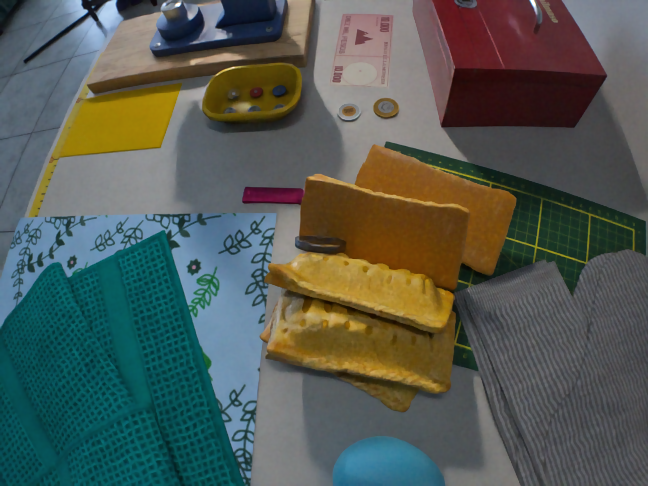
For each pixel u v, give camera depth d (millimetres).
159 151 384
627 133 330
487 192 279
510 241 300
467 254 286
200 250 332
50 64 1842
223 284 317
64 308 308
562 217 302
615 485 205
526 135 341
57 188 387
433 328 222
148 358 297
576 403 233
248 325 301
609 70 347
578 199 306
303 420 270
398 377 236
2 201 1465
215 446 265
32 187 1462
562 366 247
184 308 310
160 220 349
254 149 369
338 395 274
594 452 219
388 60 396
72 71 1760
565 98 301
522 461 232
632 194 304
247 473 258
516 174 326
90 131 414
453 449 249
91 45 1833
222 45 405
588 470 214
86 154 400
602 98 350
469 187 283
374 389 266
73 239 355
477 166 330
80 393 277
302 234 310
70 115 434
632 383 235
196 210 350
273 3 396
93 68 468
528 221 305
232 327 302
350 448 224
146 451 249
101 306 319
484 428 252
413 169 296
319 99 384
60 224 365
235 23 404
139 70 416
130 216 356
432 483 205
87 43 1851
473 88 301
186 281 322
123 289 323
